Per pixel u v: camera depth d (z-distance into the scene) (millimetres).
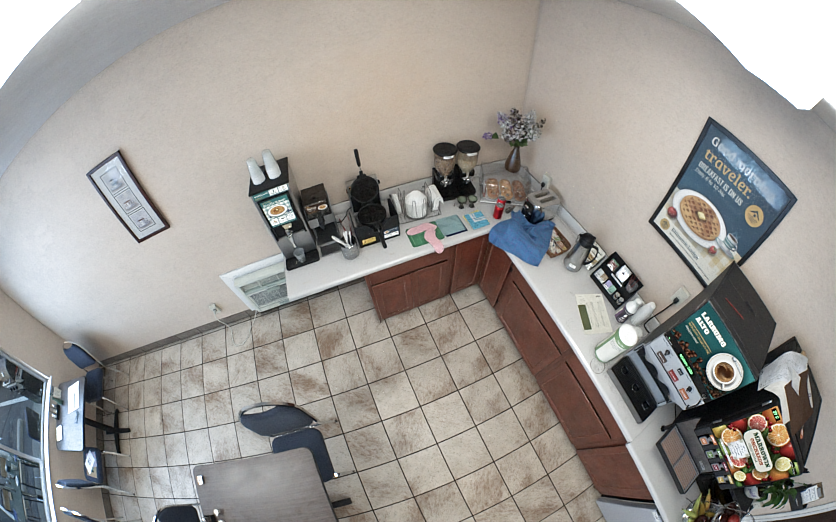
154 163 1126
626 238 1496
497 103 1885
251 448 1726
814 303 356
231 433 1779
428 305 2617
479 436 1879
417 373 2219
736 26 94
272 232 1588
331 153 1698
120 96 746
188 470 1464
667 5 432
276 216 1508
